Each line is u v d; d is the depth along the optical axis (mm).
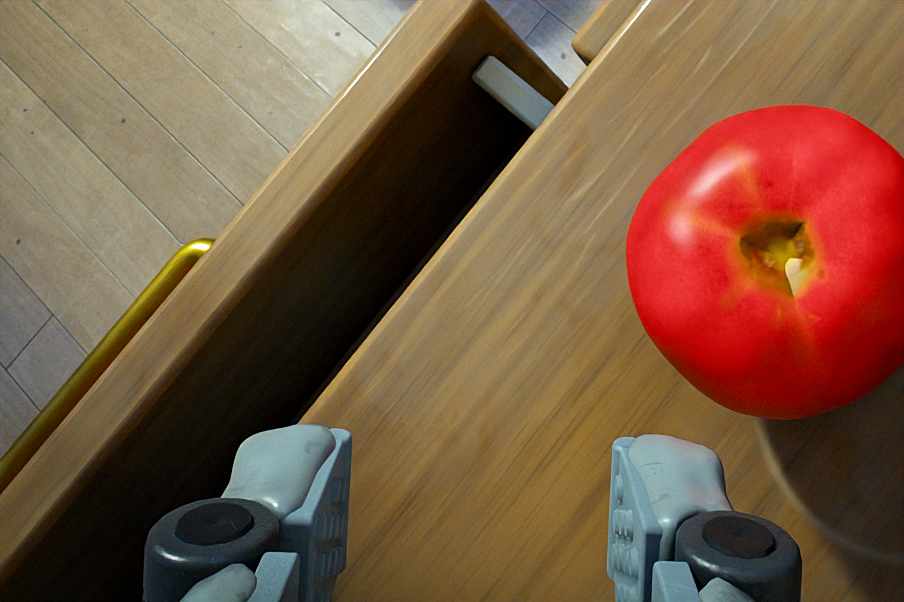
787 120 217
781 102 266
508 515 254
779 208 206
